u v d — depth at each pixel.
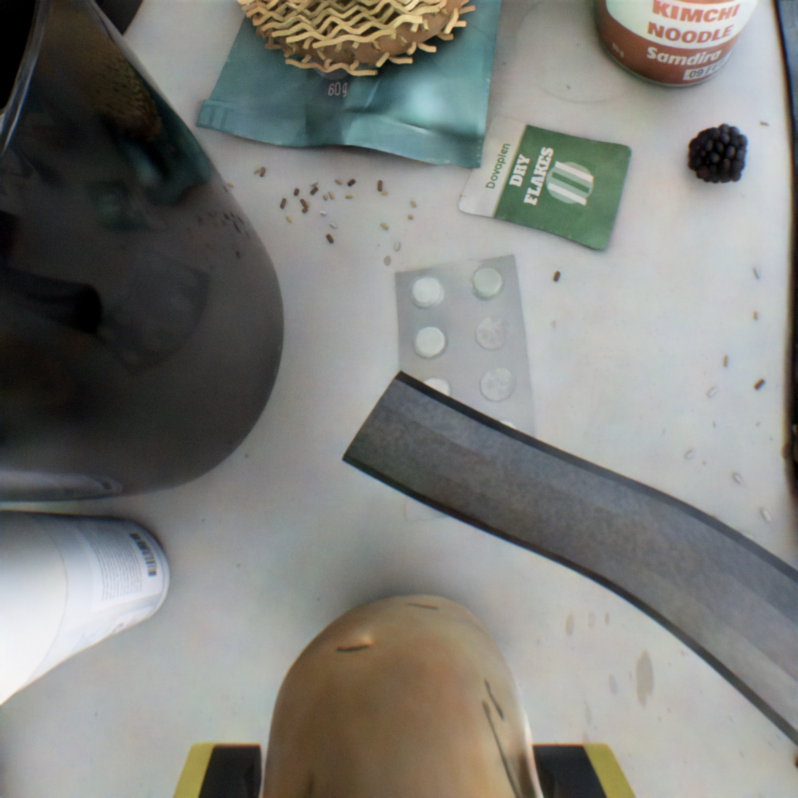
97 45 0.126
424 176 0.243
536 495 0.110
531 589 0.142
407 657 0.085
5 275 0.089
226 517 0.186
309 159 0.264
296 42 0.242
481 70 0.243
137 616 0.152
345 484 0.184
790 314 0.159
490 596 0.144
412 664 0.083
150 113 0.144
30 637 0.113
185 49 0.328
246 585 0.167
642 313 0.184
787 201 0.181
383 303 0.219
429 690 0.079
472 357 0.197
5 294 0.089
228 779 0.080
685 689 0.120
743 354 0.160
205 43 0.326
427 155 0.244
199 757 0.083
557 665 0.128
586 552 0.101
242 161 0.275
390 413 0.127
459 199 0.233
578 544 0.102
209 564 0.175
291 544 0.174
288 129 0.273
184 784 0.080
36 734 0.156
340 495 0.182
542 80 0.250
